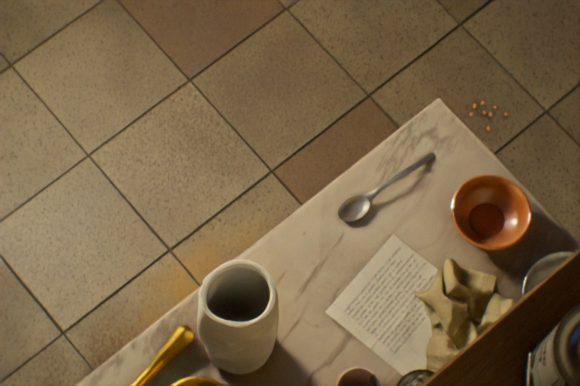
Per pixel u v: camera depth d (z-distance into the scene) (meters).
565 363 1.025
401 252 2.121
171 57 3.105
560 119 3.089
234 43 3.123
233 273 1.830
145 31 3.130
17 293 2.897
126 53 3.104
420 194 2.157
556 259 2.088
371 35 3.144
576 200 3.022
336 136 3.053
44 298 2.896
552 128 3.081
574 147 3.067
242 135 3.045
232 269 1.806
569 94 3.112
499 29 3.164
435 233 2.135
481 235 2.129
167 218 2.970
